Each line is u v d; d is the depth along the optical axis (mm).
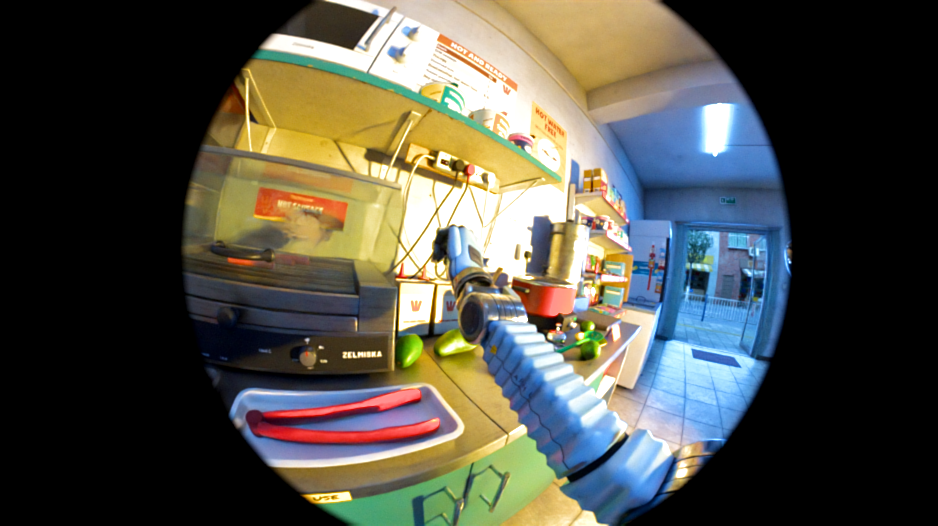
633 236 2452
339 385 245
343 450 133
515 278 778
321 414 157
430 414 245
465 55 761
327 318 245
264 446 76
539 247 1203
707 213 2402
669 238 2040
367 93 317
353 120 414
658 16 518
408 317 496
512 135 639
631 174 2707
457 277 295
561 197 1323
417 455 164
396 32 292
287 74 198
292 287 236
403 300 487
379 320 302
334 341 252
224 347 128
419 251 753
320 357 236
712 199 2310
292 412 131
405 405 248
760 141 838
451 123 438
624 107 1386
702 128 1330
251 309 167
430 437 199
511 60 961
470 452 185
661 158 2270
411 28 310
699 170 2075
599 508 58
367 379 288
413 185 714
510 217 1032
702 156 1759
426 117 416
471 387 338
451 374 372
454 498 163
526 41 1038
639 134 1986
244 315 159
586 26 881
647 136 1956
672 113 1394
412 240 733
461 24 716
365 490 98
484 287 287
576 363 471
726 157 1477
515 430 234
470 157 619
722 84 577
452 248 336
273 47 137
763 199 1436
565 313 702
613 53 1047
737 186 1838
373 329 295
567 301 702
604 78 1366
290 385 191
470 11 729
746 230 1795
